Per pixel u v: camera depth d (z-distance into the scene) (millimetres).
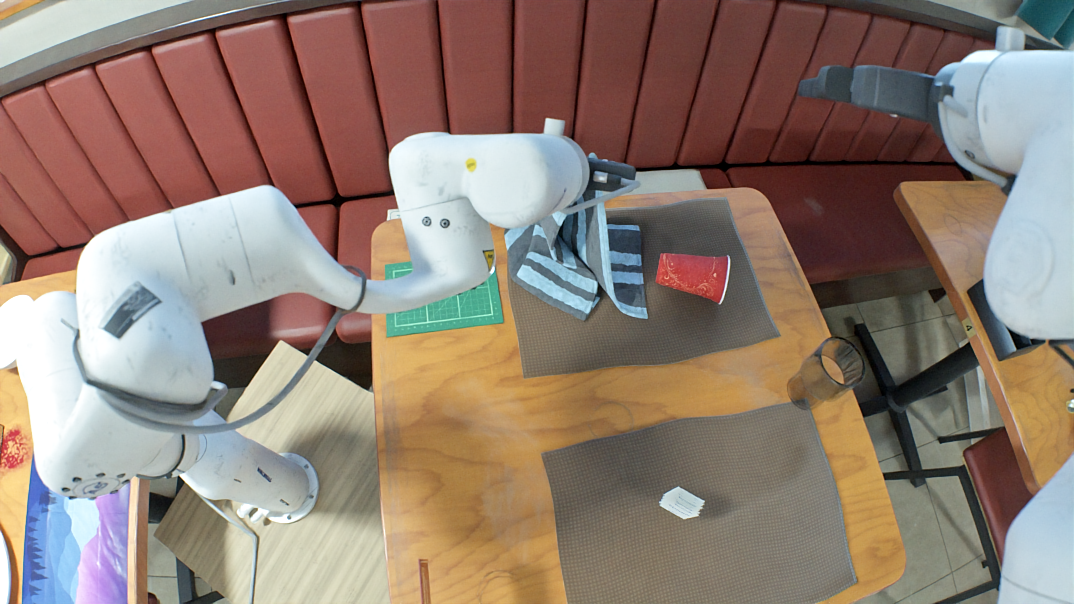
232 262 309
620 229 851
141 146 982
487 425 697
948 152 1470
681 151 1339
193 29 797
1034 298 171
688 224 887
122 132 943
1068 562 138
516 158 369
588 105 1162
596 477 665
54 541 542
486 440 686
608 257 730
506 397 718
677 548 620
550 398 721
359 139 1125
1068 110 151
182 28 787
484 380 729
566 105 1153
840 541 621
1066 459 675
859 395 1534
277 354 928
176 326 269
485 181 382
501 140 373
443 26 946
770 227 901
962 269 888
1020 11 991
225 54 876
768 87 1180
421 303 404
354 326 1089
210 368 289
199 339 286
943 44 1094
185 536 741
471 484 655
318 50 923
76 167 964
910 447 1398
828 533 627
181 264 288
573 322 780
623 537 626
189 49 840
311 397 891
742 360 763
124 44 768
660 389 735
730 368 756
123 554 554
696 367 754
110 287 254
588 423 705
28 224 1041
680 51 1069
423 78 1030
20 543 528
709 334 780
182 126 986
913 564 1247
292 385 373
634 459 679
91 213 1085
